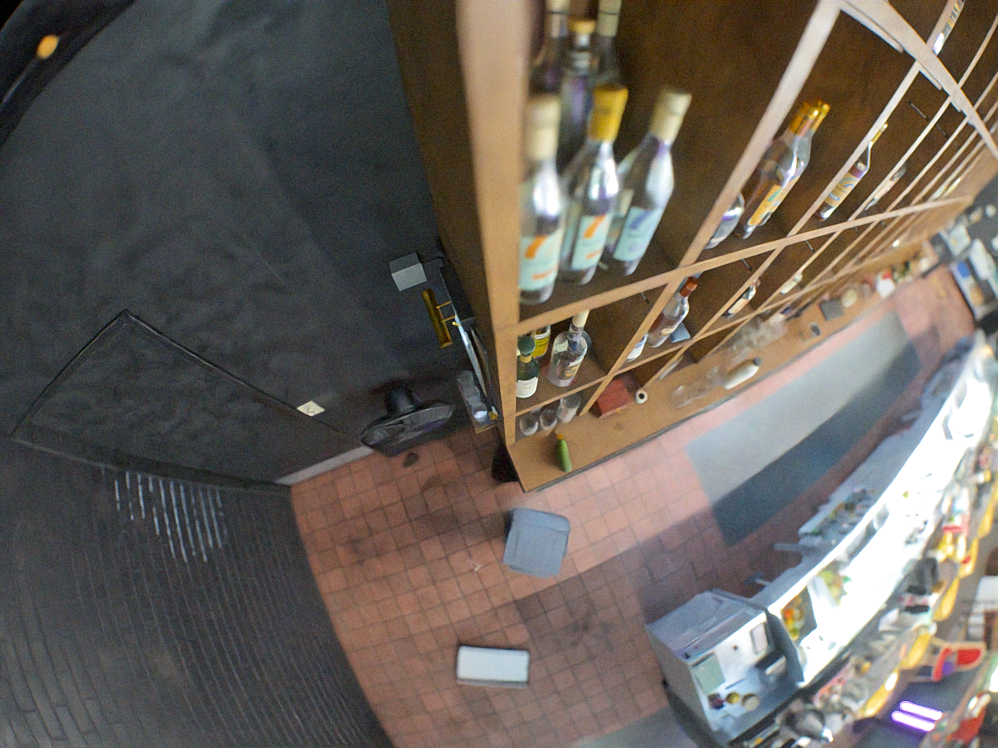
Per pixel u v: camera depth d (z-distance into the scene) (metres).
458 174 0.331
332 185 0.554
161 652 0.730
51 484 0.546
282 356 0.943
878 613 1.068
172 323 0.608
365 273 0.812
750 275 0.768
